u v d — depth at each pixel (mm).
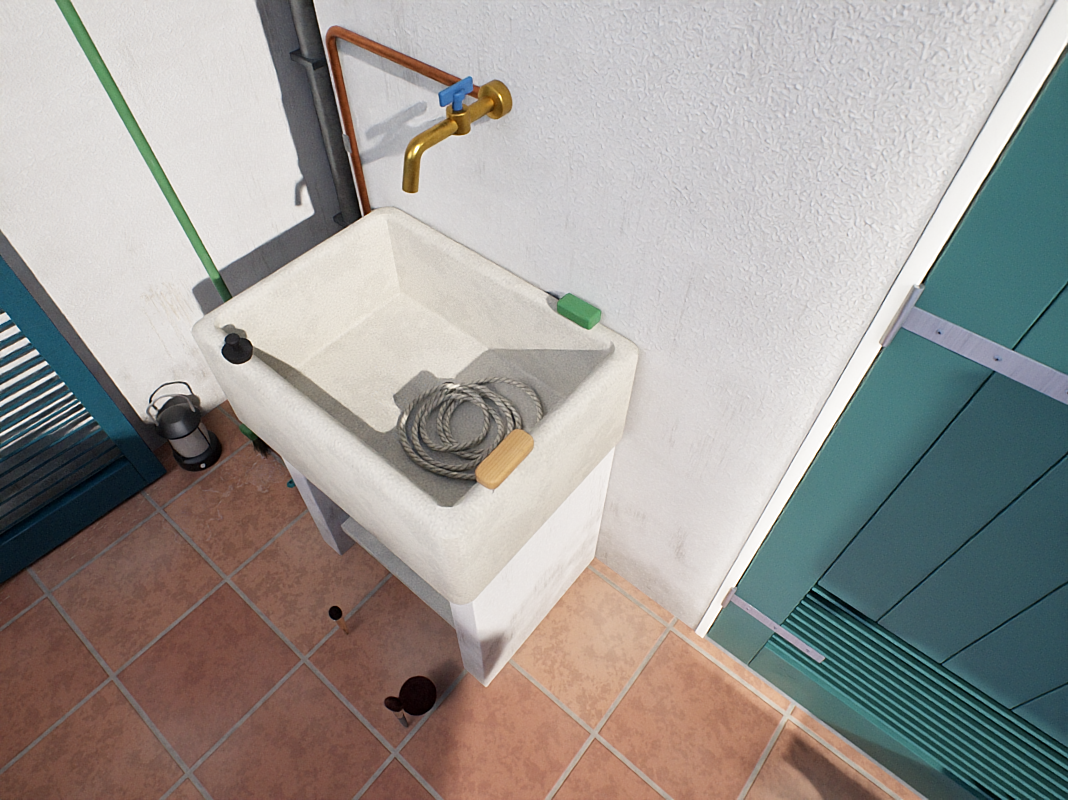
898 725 1263
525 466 930
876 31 601
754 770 1403
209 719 1460
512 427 1191
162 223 1570
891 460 890
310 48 1560
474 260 1186
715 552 1312
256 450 1895
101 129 1367
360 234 1245
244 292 1133
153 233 1566
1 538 1582
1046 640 905
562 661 1539
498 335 1264
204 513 1771
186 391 1876
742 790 1380
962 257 673
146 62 1369
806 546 1118
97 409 1564
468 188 1121
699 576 1411
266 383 1010
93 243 1471
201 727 1450
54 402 1509
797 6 631
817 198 733
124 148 1420
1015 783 1153
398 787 1381
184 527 1745
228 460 1874
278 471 1852
